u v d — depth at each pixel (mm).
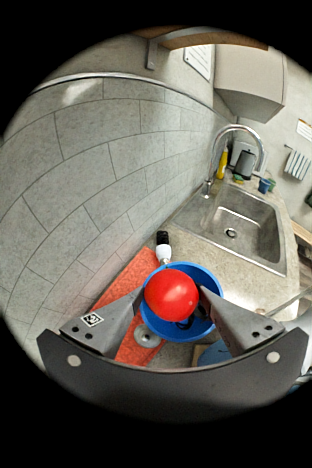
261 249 524
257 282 272
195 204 499
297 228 1092
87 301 188
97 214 170
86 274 178
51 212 88
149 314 175
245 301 238
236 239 591
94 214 164
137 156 192
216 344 92
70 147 77
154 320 172
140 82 82
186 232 395
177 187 403
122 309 61
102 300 218
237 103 362
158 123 183
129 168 191
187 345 168
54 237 100
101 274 223
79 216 137
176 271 116
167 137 232
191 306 95
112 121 106
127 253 296
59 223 105
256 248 551
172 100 164
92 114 73
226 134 702
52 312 84
